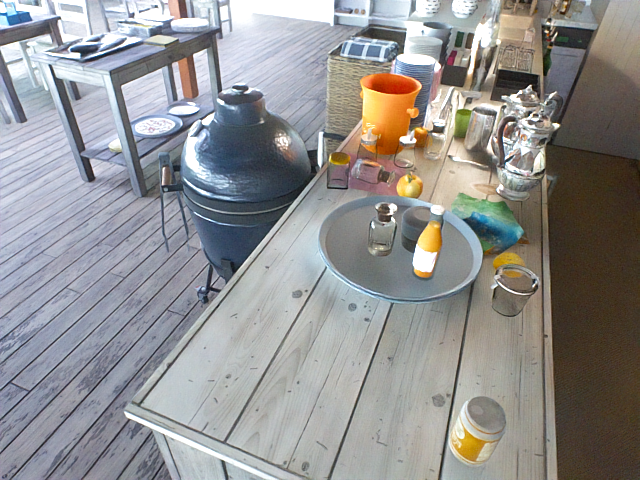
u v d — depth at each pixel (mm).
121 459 1646
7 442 1682
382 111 1423
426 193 1336
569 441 1758
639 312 2335
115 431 1730
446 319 936
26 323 2139
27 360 1972
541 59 2543
